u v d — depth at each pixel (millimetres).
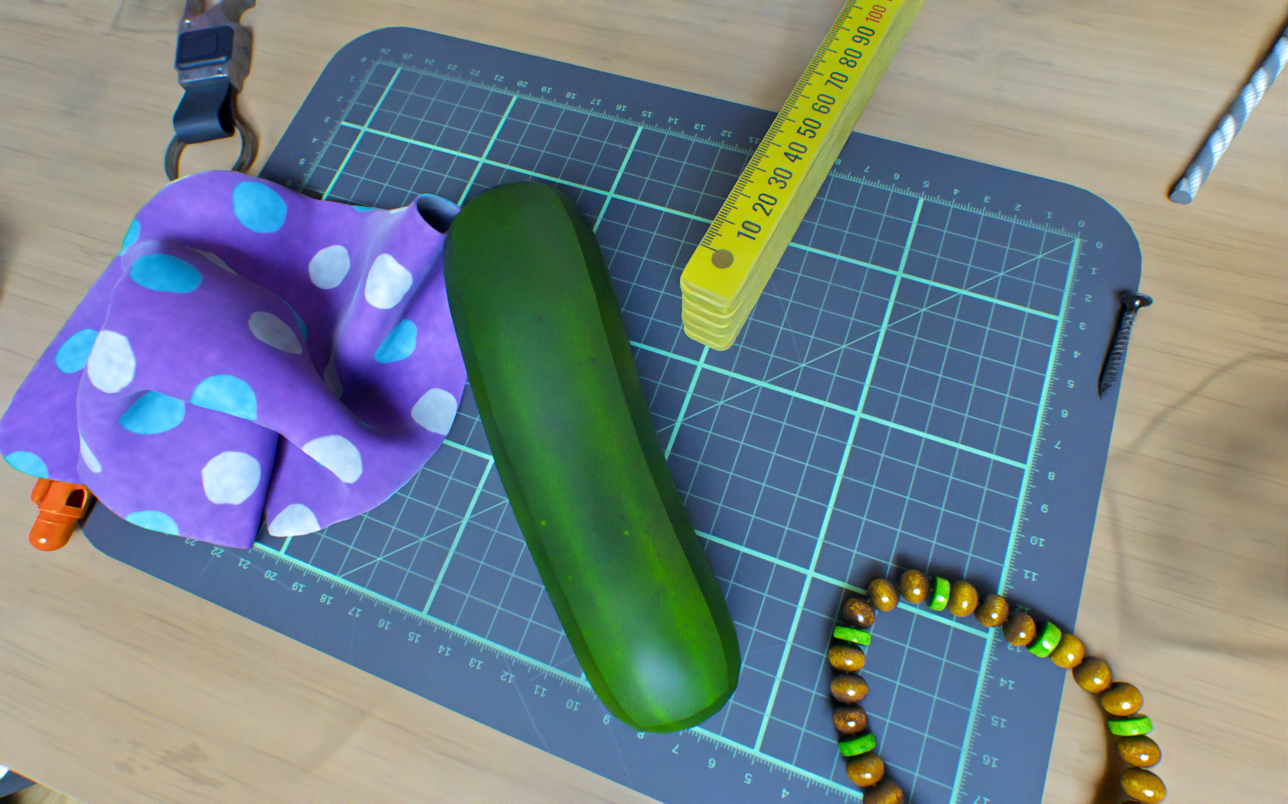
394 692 199
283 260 232
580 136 251
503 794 189
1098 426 203
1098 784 178
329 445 184
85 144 274
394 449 198
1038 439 204
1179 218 226
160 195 214
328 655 204
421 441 207
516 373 173
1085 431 203
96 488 207
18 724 205
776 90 255
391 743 195
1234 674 183
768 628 193
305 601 206
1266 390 206
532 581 203
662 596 159
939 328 217
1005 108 244
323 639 202
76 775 199
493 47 268
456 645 199
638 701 155
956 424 207
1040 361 211
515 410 173
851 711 177
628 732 188
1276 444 201
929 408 209
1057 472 200
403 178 252
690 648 155
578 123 253
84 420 185
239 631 208
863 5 216
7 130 280
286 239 233
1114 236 222
